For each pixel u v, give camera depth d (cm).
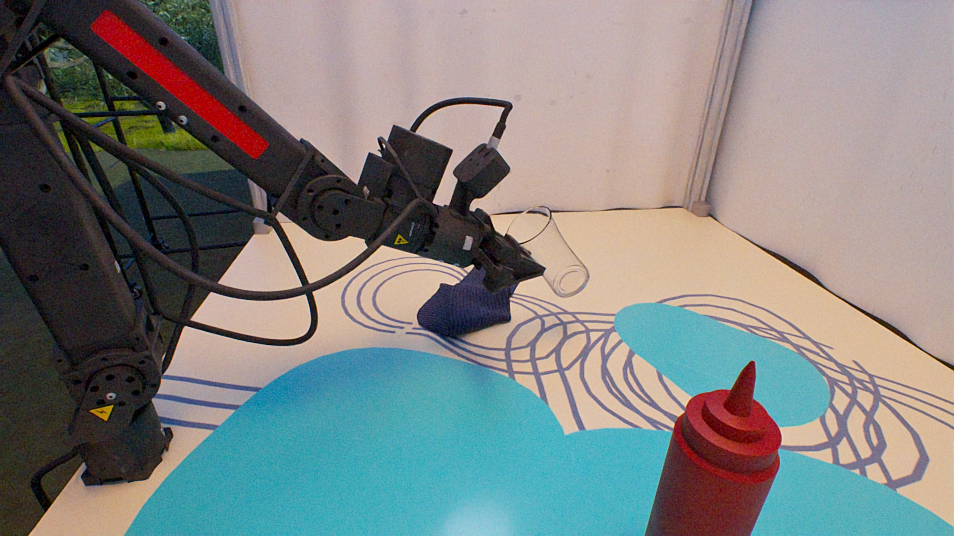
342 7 82.8
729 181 96.4
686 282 76.0
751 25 89.3
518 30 88.1
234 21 80.0
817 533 38.2
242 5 80.7
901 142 62.0
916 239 61.3
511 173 100.6
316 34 84.9
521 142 98.0
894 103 63.1
